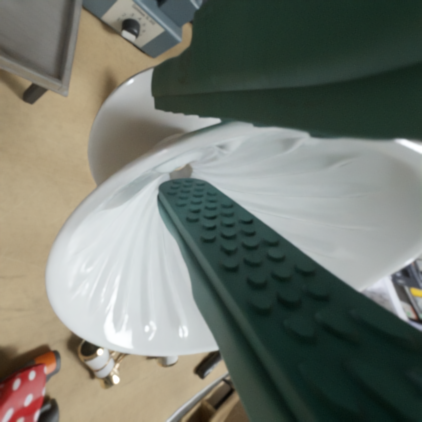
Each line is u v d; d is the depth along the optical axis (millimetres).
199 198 66
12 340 231
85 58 311
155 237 124
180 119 126
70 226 56
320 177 80
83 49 310
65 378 263
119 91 121
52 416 238
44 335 251
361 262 91
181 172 149
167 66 51
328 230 94
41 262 255
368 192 72
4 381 209
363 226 82
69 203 281
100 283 92
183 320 116
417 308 5728
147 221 121
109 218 76
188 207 61
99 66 325
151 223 121
